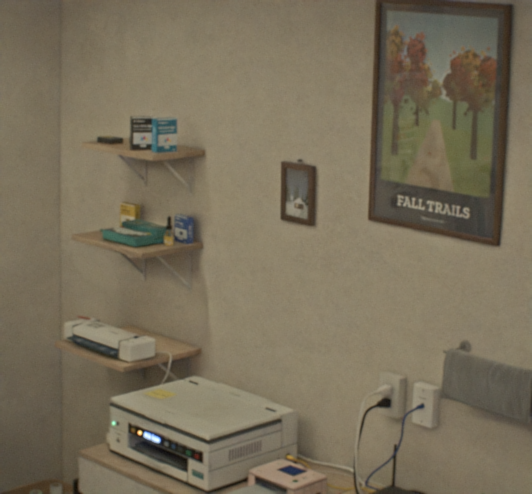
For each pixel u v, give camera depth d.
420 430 3.803
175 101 4.362
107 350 4.262
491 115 3.485
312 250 4.014
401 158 3.718
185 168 4.368
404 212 3.736
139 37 4.450
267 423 3.931
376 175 3.790
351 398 3.977
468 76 3.517
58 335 4.967
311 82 3.932
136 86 4.491
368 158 3.815
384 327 3.852
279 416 3.962
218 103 4.221
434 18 3.572
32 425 4.947
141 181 4.534
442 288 3.685
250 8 4.070
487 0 3.459
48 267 4.884
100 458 4.052
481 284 3.590
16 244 4.767
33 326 4.879
